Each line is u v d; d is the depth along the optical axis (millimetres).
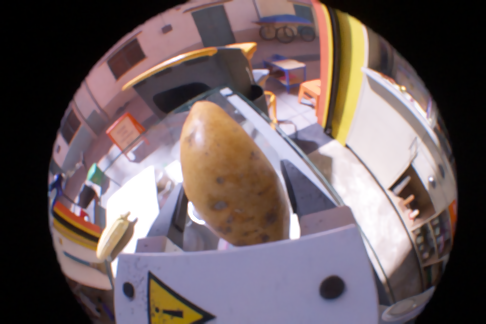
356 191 1215
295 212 80
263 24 2605
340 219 59
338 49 613
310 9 1983
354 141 1198
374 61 502
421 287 625
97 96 2085
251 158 83
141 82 480
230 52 442
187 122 83
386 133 795
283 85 1919
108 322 541
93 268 702
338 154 1374
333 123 1328
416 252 815
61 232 413
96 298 651
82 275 500
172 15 1215
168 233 75
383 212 1095
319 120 1502
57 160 1683
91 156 2568
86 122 2208
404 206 955
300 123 1579
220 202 82
